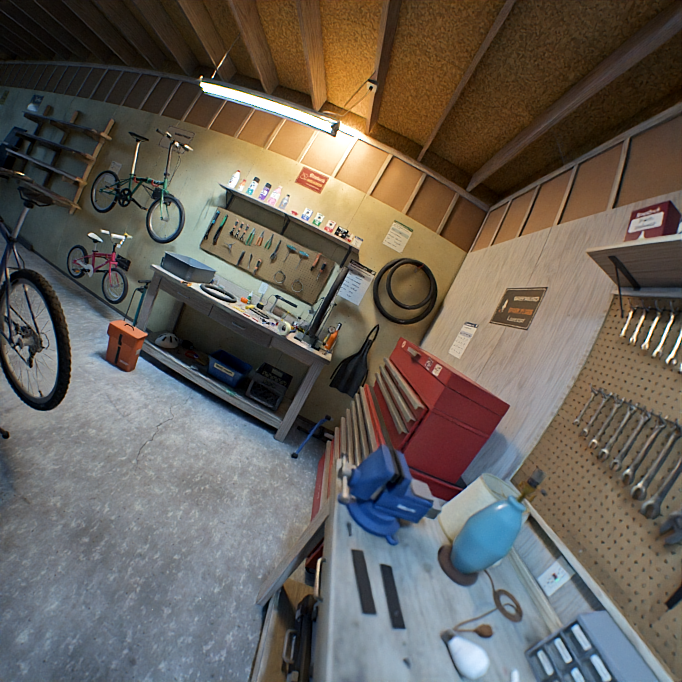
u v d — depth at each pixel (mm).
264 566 1091
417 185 2374
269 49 1699
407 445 979
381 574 461
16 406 946
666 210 443
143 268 2564
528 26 725
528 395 1000
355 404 1825
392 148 2311
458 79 1339
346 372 2679
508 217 1930
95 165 2333
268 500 1551
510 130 1526
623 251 563
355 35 1309
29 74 1951
